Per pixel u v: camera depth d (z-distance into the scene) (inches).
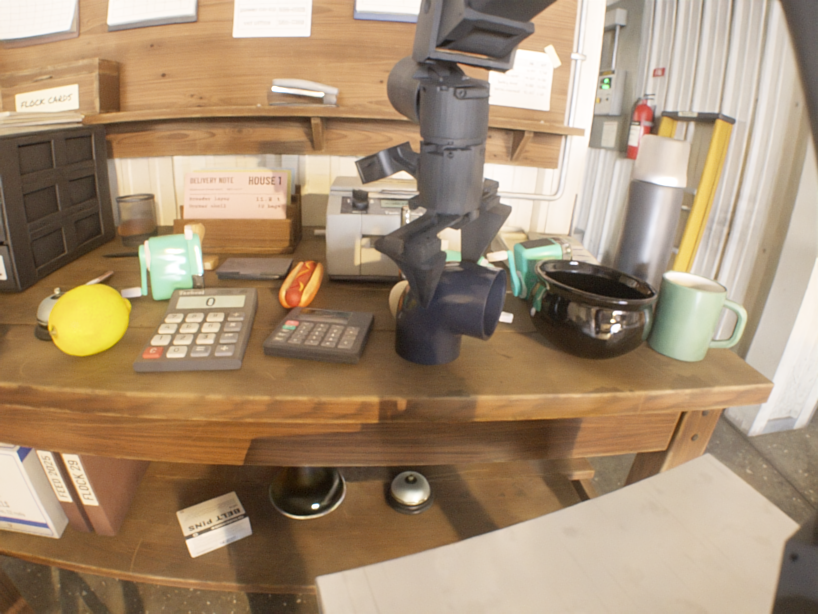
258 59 34.77
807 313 53.32
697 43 73.64
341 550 25.19
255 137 37.52
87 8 30.17
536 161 41.06
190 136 36.71
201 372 16.56
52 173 24.43
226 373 16.66
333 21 34.18
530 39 36.31
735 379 18.50
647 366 19.31
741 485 12.22
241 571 23.00
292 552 24.69
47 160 24.00
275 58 34.92
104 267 27.33
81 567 21.03
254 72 35.19
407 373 17.65
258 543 24.98
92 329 15.73
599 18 36.26
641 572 9.54
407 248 14.00
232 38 33.70
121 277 25.70
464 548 10.25
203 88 35.14
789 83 53.90
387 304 24.15
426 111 13.17
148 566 22.11
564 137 40.82
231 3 32.40
